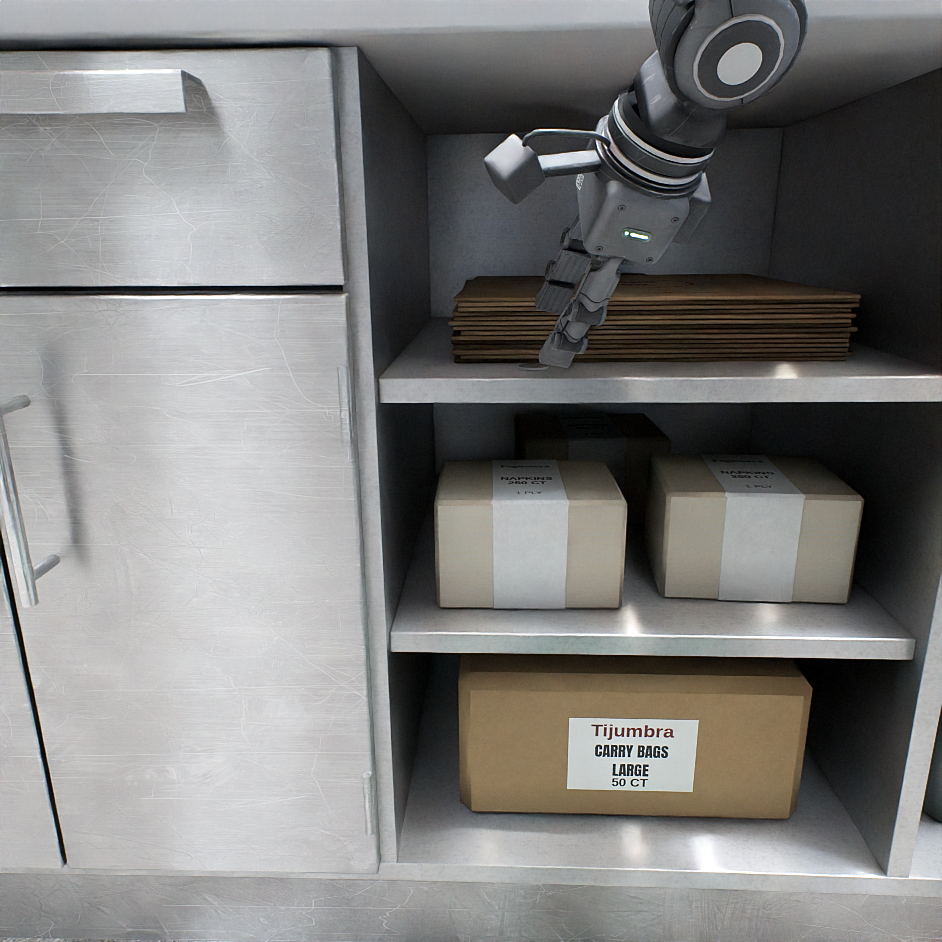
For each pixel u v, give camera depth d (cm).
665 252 98.6
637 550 81.7
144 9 48.1
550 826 74.9
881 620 66.6
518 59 55.3
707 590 69.9
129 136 51.2
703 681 71.0
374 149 57.5
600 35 48.9
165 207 52.5
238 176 51.7
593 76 61.6
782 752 71.9
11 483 54.6
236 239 52.9
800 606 69.2
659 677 71.3
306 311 54.1
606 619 67.2
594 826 74.8
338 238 52.6
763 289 68.3
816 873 69.3
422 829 74.7
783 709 70.6
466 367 63.3
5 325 55.3
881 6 46.4
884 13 46.5
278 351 55.1
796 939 77.1
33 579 57.1
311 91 49.9
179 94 47.2
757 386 57.9
